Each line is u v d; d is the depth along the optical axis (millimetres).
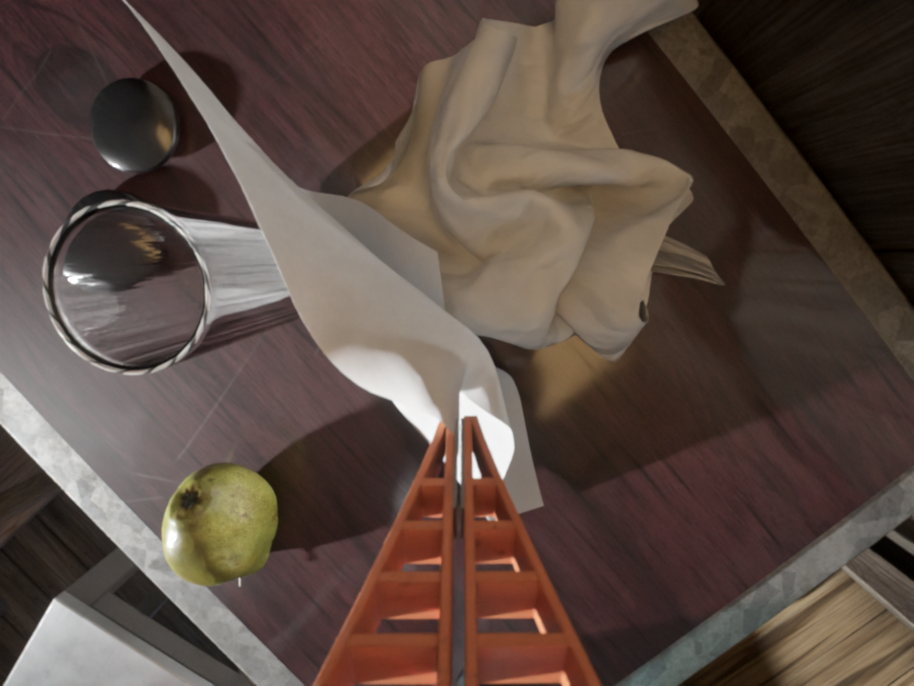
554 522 359
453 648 374
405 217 326
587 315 288
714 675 831
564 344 341
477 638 107
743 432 346
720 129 320
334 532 364
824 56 261
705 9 313
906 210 288
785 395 342
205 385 351
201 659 619
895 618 707
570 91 299
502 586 119
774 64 295
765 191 325
